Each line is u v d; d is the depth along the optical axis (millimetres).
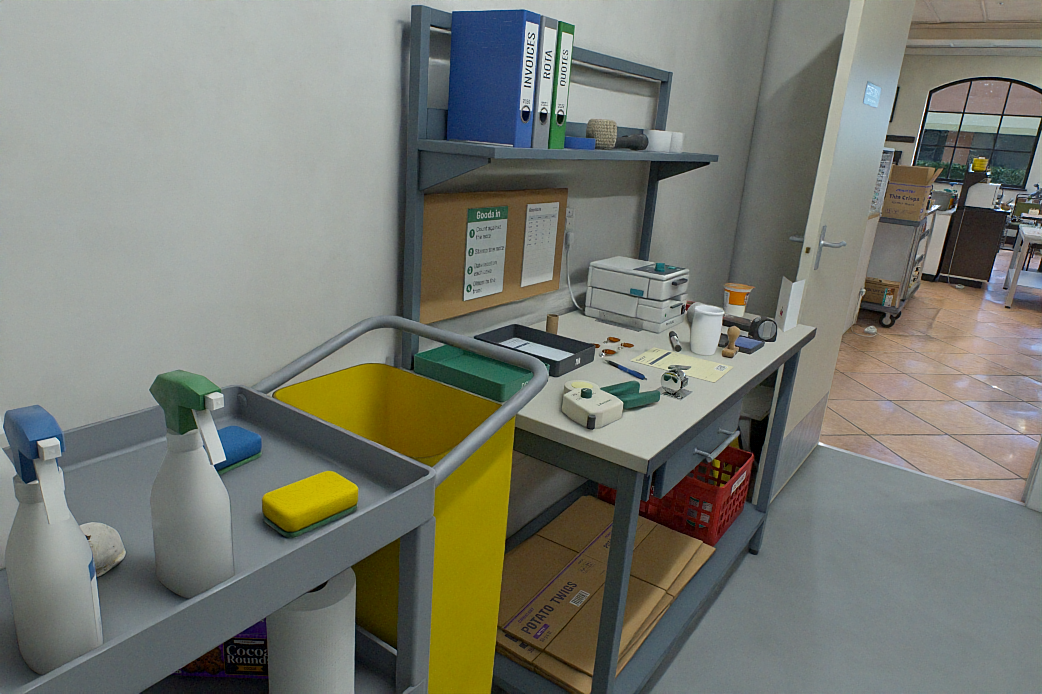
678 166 2236
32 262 901
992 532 2600
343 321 1367
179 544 690
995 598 2206
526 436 1342
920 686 1813
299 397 1178
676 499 2095
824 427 3456
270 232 1184
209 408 649
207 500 686
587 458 1269
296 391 1170
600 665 1342
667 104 2222
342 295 1349
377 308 1435
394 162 1382
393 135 1363
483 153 1264
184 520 680
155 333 1058
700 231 2870
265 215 1169
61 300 940
